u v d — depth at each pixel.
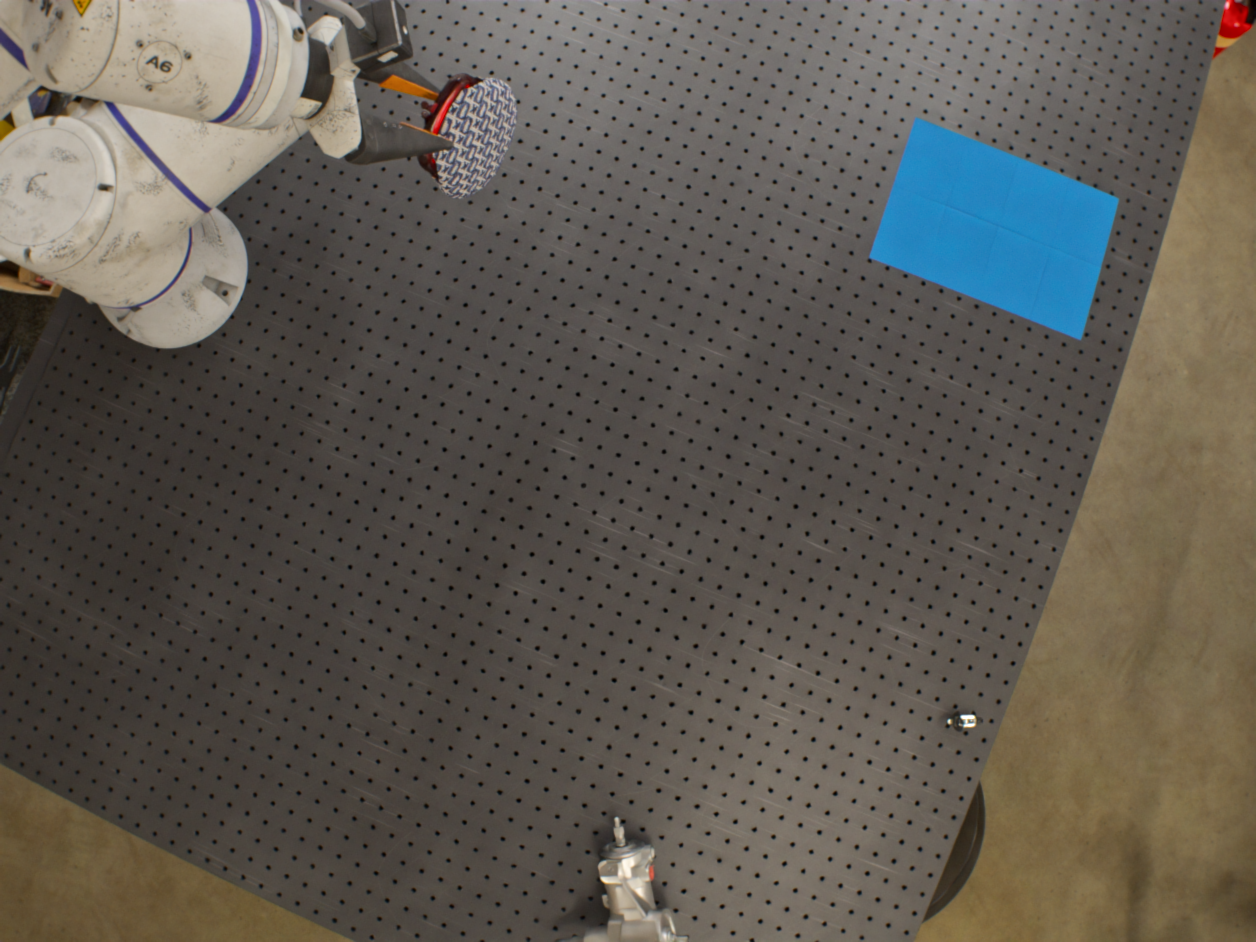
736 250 1.087
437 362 1.071
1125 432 1.808
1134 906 1.704
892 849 1.012
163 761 1.019
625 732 1.026
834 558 1.048
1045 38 1.120
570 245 1.087
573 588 1.043
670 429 1.063
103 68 0.499
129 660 1.032
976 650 1.042
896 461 1.060
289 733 1.024
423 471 1.057
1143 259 1.088
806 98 1.108
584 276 1.083
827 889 1.007
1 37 0.542
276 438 1.061
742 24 1.119
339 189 1.094
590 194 1.094
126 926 1.694
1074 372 1.072
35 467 1.056
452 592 1.042
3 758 1.018
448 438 1.061
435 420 1.063
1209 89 1.893
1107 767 1.735
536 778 1.020
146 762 1.019
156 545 1.047
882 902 1.005
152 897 1.701
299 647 1.035
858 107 1.108
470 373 1.070
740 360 1.072
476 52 1.114
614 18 1.119
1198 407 1.814
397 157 0.723
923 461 1.060
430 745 1.024
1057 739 1.741
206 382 1.068
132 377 1.068
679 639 1.037
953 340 1.076
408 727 1.026
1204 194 1.865
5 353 1.793
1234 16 1.597
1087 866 1.713
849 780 1.021
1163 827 1.721
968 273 1.085
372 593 1.042
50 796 1.721
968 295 1.082
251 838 1.011
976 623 1.040
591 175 1.096
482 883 1.007
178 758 1.020
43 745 1.020
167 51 0.517
